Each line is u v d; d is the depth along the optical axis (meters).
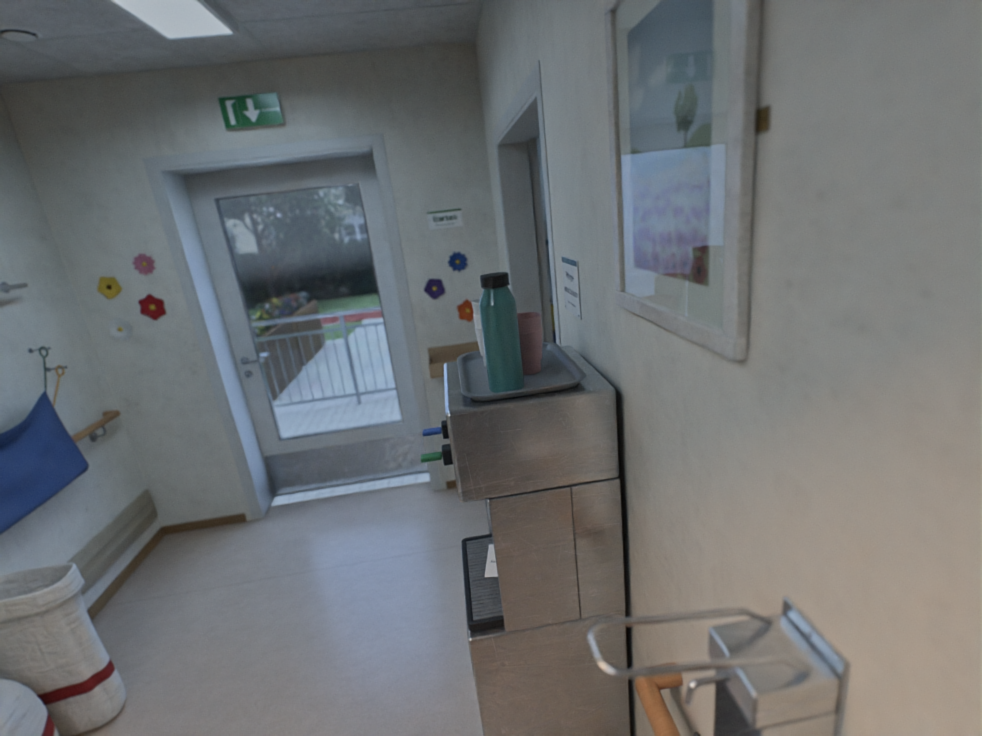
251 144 2.662
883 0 0.346
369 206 3.058
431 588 2.499
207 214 2.965
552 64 1.211
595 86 0.937
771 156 0.482
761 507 0.584
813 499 0.492
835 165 0.407
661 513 0.909
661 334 0.797
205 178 2.909
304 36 2.310
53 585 1.774
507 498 1.047
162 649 2.316
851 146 0.389
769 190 0.492
